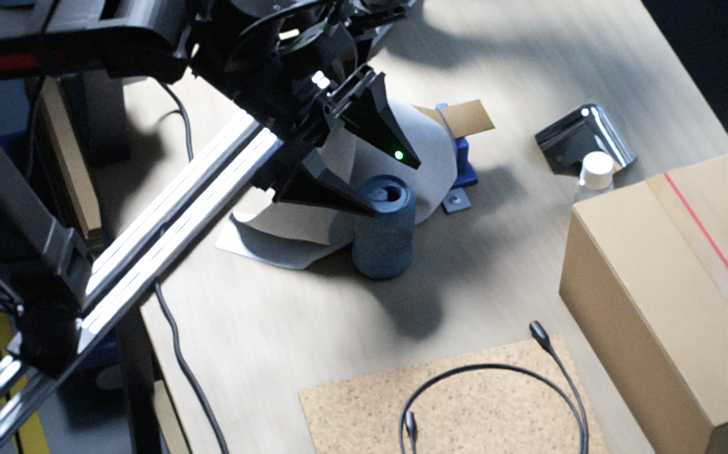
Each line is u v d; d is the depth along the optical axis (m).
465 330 2.022
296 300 2.042
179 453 2.668
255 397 1.959
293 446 1.922
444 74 2.266
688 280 1.882
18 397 1.926
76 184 2.735
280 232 2.072
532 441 1.928
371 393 1.962
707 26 3.567
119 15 1.571
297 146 1.550
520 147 2.193
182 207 2.122
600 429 1.939
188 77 2.252
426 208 2.100
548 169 2.172
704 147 2.201
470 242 2.100
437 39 2.303
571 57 2.290
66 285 1.842
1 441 1.904
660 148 2.198
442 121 2.128
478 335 2.018
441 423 1.940
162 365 1.983
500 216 2.125
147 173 2.153
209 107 2.221
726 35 3.553
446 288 2.058
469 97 2.242
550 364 1.991
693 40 3.541
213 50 1.547
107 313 1.998
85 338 1.969
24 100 3.398
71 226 2.839
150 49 1.560
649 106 2.241
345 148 2.021
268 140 2.162
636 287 1.875
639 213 1.937
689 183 1.964
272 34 1.555
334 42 1.524
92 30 1.566
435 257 2.085
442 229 2.111
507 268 2.078
